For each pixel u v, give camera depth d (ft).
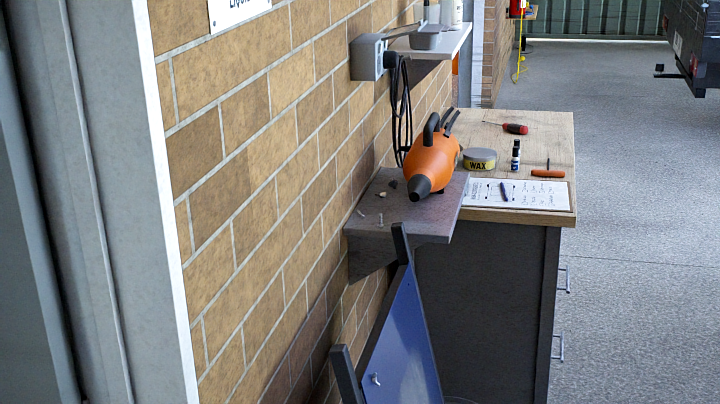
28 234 2.933
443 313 7.451
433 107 9.647
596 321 10.568
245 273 3.792
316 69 4.709
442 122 9.200
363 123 6.016
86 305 3.176
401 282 5.105
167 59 2.871
